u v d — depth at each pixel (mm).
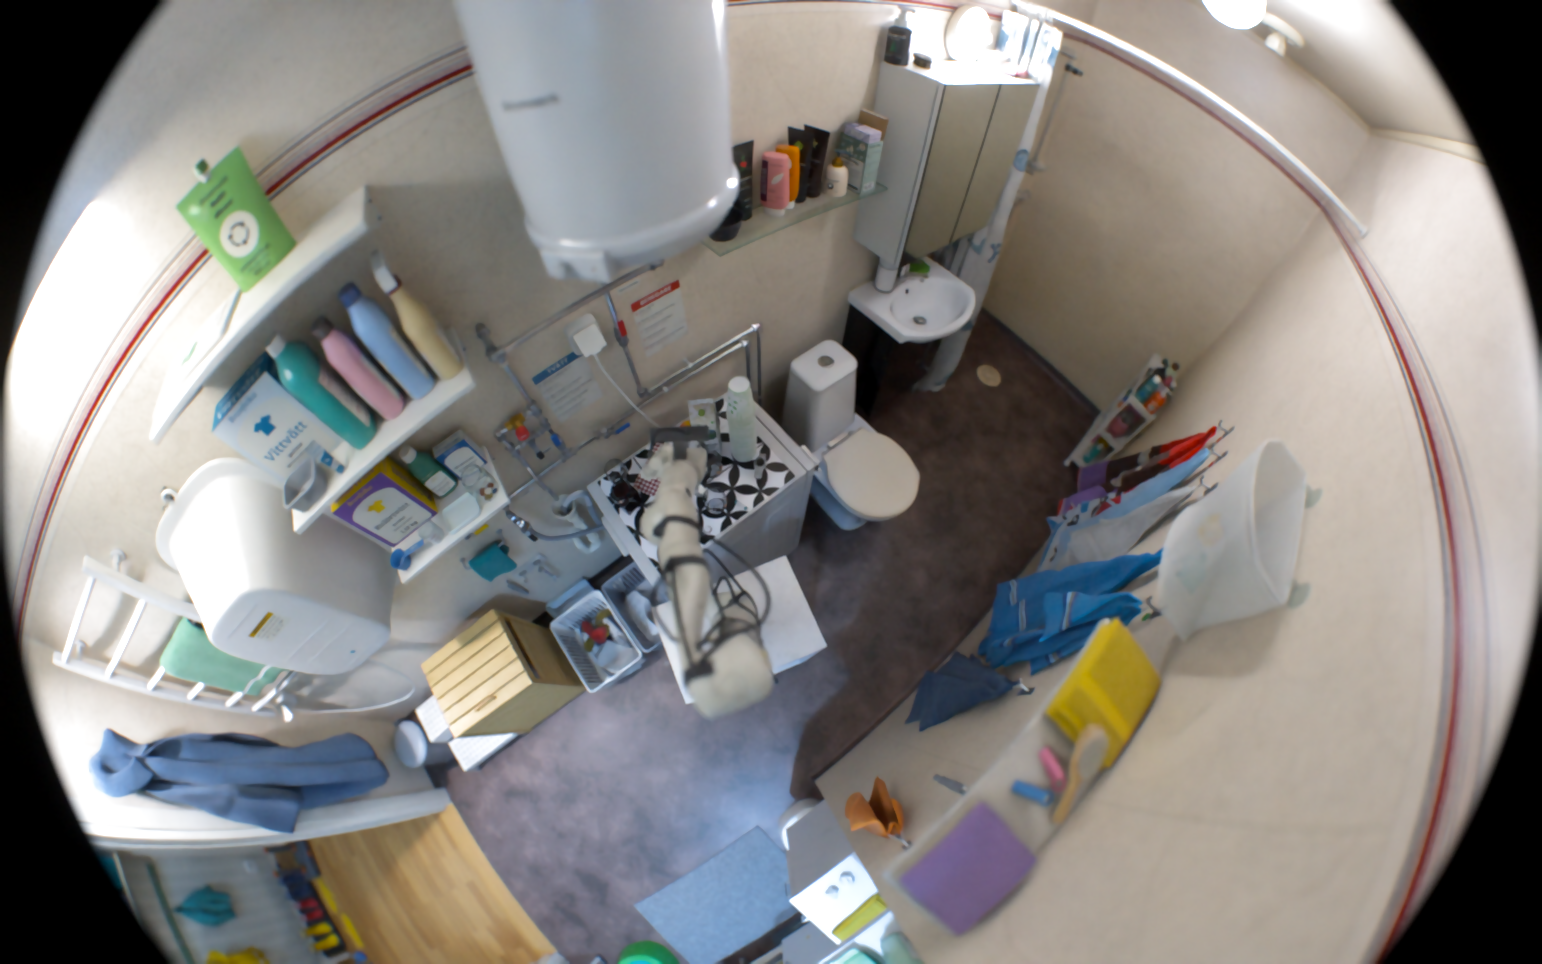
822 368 1639
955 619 2013
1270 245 1066
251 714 695
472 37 280
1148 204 1513
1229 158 1007
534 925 1258
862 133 959
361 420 588
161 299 218
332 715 1155
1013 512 2268
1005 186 1404
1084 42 1172
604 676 1861
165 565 379
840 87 892
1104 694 482
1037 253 2266
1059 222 2014
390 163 440
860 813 799
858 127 966
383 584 899
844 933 748
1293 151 709
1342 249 514
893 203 1206
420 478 863
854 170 1060
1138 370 2121
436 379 684
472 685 1277
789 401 1793
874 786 984
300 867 995
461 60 394
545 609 1906
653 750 1727
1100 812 392
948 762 926
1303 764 170
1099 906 256
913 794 902
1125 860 286
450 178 539
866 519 1824
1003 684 986
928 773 953
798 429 1859
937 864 389
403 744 1367
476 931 1179
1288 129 668
